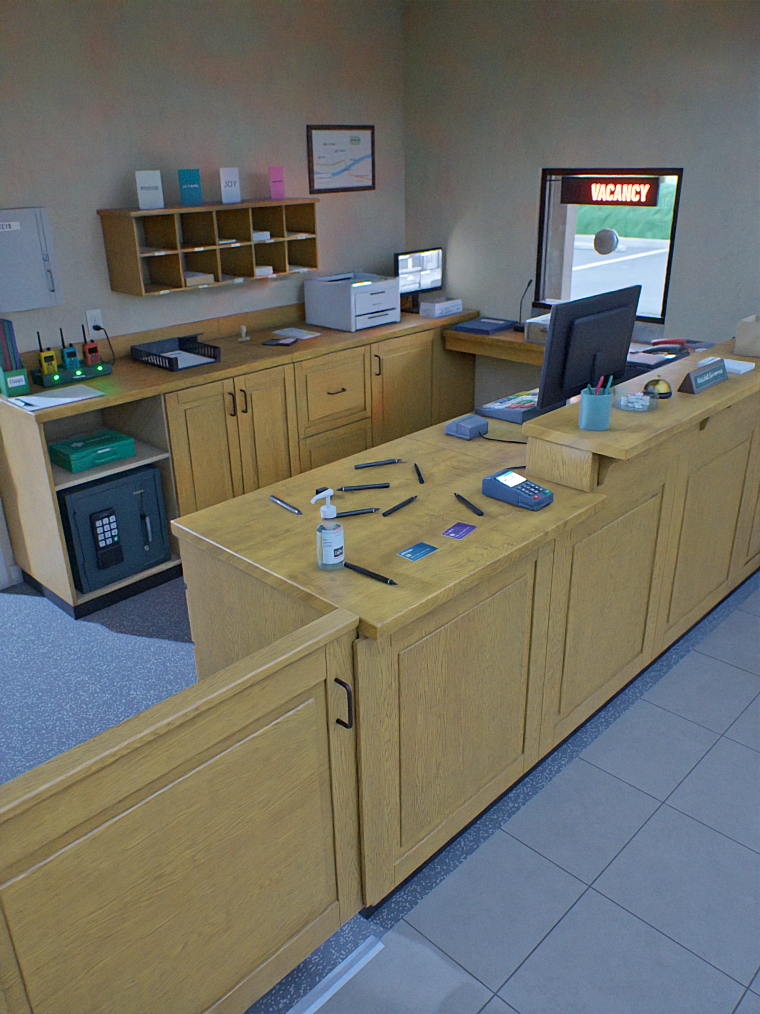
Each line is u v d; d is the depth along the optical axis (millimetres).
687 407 2318
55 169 3308
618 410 2306
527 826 2299
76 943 1321
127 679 2985
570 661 2373
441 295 4782
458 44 4203
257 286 4177
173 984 1517
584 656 2434
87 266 3512
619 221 15475
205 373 3420
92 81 3319
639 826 2290
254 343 3936
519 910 2047
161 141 3598
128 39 3376
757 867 2152
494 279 4486
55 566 3284
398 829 1950
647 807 2355
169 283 3625
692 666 2984
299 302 4389
